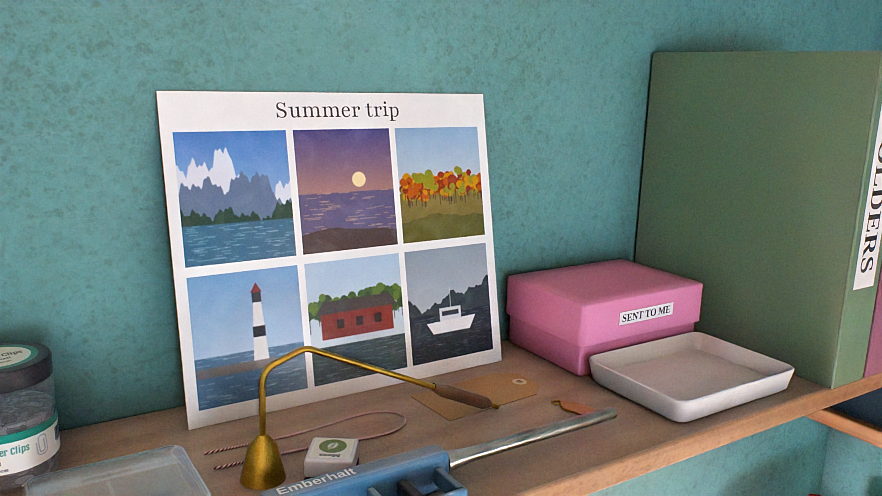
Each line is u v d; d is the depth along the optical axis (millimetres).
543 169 755
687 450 573
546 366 700
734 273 739
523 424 583
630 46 785
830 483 1175
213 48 561
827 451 1174
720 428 591
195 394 561
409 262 656
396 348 650
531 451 542
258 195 585
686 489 997
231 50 568
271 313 591
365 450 536
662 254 814
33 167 513
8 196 509
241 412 579
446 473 470
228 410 574
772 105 688
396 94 648
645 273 766
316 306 611
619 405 621
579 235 800
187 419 559
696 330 785
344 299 624
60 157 521
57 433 496
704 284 771
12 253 517
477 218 694
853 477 1143
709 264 763
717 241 752
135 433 552
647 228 828
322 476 448
